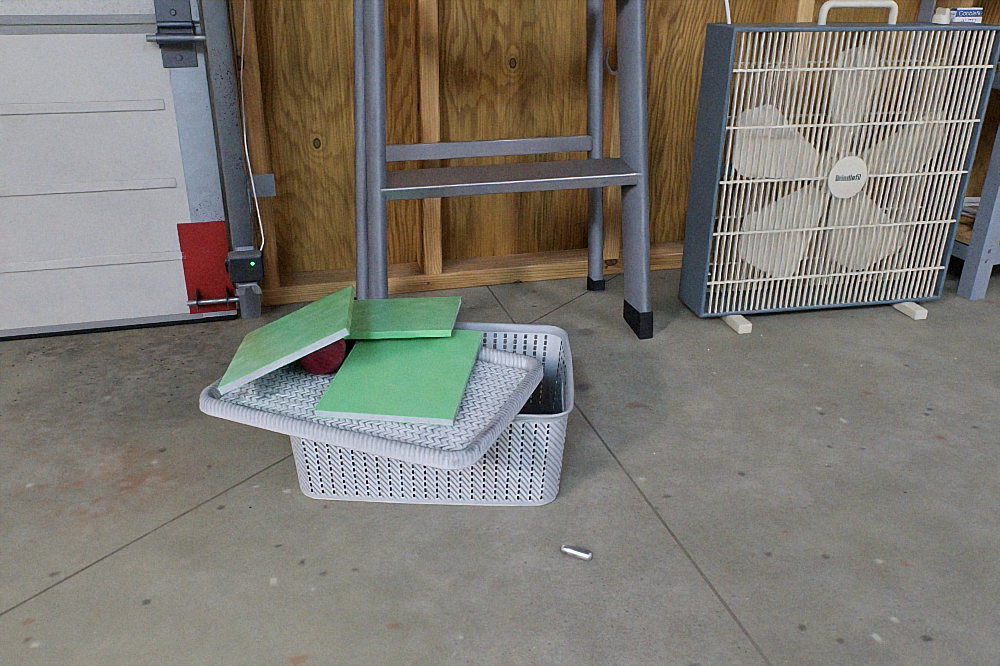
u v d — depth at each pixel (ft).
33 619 2.973
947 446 4.101
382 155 4.454
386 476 3.557
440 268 5.861
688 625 2.982
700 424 4.268
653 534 3.450
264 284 5.566
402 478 3.785
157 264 5.125
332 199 5.759
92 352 4.954
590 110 5.419
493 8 5.547
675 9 5.884
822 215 5.629
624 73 4.846
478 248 6.197
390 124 5.664
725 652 2.868
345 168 5.699
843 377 4.766
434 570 3.234
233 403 3.337
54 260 4.944
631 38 4.691
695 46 6.032
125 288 5.129
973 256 5.798
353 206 5.818
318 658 2.824
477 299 5.788
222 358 4.899
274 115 5.440
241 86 4.916
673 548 3.369
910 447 4.088
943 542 3.423
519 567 3.255
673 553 3.341
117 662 2.797
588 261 5.876
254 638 2.901
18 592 3.100
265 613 3.011
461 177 4.687
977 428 4.262
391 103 5.611
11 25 4.437
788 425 4.268
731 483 3.791
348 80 5.479
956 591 3.158
